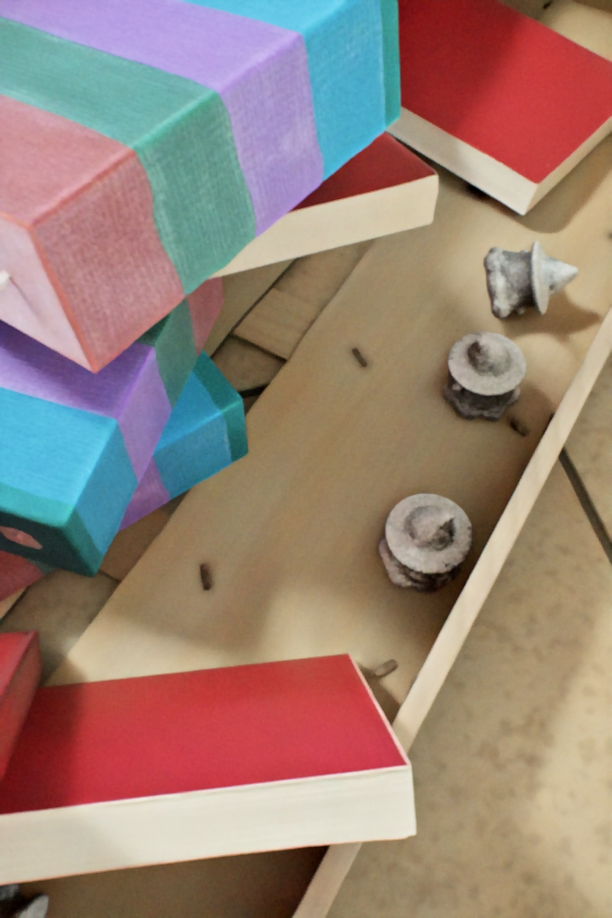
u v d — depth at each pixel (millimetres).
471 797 277
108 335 180
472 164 391
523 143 392
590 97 416
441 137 393
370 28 206
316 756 182
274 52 184
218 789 169
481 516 322
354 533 317
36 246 156
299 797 171
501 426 341
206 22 197
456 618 245
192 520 319
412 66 415
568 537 324
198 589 305
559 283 347
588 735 287
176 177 176
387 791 172
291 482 328
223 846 170
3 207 157
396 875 265
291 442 337
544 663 299
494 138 391
